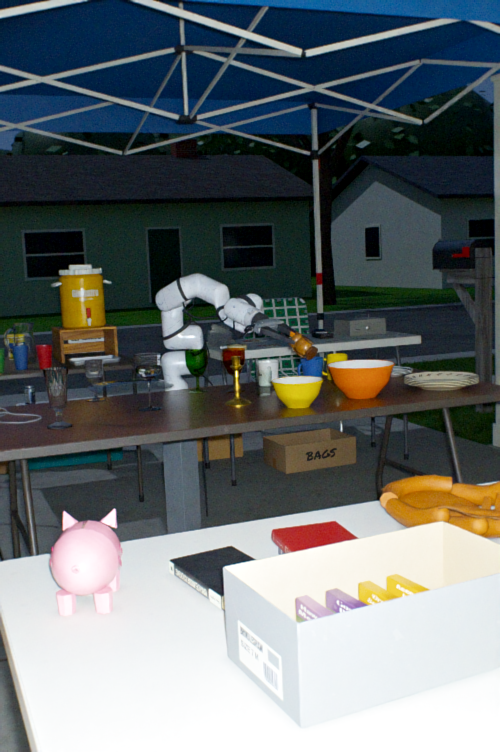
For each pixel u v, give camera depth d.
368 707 0.917
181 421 2.606
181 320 3.361
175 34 5.074
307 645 0.875
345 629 0.894
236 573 1.045
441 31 4.545
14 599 1.263
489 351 6.333
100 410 2.864
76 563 1.165
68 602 1.195
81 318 4.493
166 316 3.335
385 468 4.895
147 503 4.395
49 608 1.224
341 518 1.584
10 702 2.435
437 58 4.847
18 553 3.012
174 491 3.479
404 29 3.272
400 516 1.460
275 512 4.146
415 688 0.942
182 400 2.996
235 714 0.918
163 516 4.159
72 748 0.865
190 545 1.470
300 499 4.348
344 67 5.422
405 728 0.876
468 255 6.282
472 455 5.110
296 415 2.623
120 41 5.063
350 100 4.768
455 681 0.967
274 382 2.734
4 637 1.190
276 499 4.367
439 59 4.830
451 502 1.538
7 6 4.229
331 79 5.707
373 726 0.882
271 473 4.895
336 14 4.624
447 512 1.373
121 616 1.186
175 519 3.497
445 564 1.177
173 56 5.328
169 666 1.034
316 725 0.889
